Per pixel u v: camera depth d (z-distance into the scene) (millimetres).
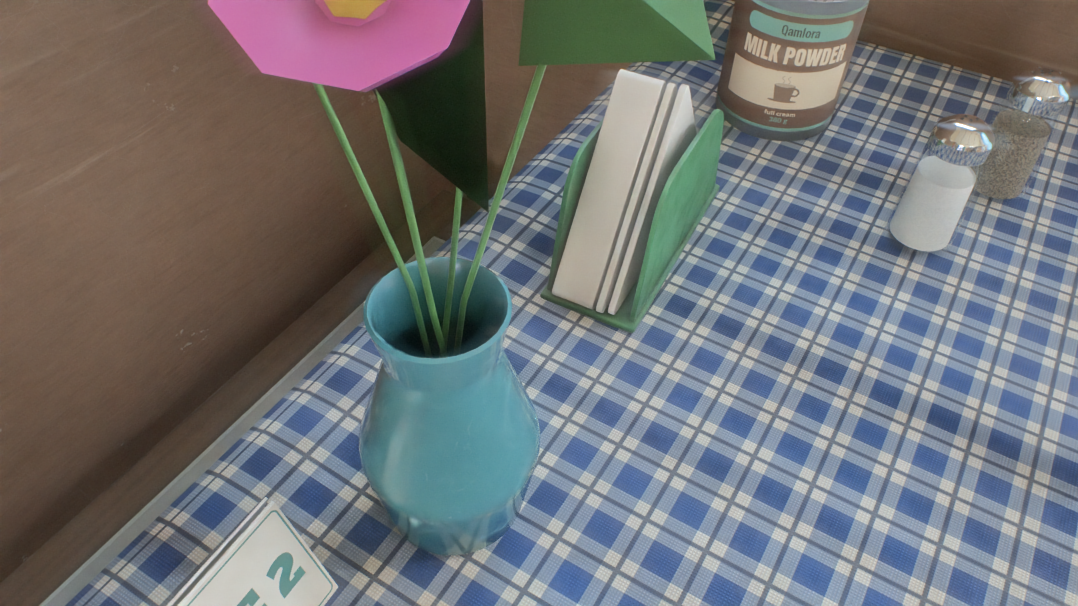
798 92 574
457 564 373
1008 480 408
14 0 554
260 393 839
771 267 512
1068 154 596
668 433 424
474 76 177
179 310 797
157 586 358
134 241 718
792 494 401
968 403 441
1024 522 393
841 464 413
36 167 614
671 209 456
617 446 418
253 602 329
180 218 753
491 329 323
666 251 485
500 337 295
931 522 392
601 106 625
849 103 640
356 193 969
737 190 564
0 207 602
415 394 306
